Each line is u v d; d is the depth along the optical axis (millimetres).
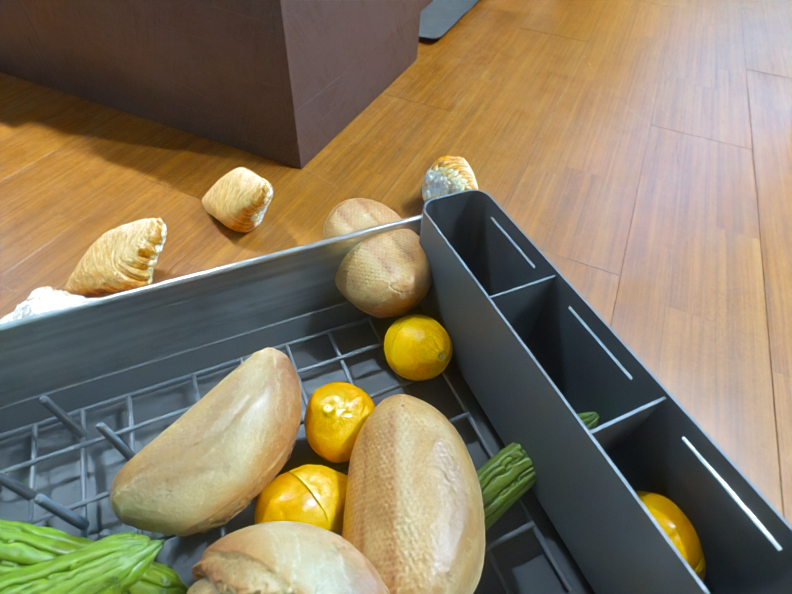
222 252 676
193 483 288
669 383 558
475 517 286
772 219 771
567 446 301
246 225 678
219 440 298
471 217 452
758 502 258
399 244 434
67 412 407
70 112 914
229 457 297
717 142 924
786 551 251
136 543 273
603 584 308
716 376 567
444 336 406
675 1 1474
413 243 435
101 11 765
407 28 1013
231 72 735
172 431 310
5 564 269
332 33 755
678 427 296
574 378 383
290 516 308
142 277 587
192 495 288
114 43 803
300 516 308
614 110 995
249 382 325
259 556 232
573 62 1148
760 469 493
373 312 430
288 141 784
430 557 260
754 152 905
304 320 477
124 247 567
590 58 1167
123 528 369
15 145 834
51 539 287
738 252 715
